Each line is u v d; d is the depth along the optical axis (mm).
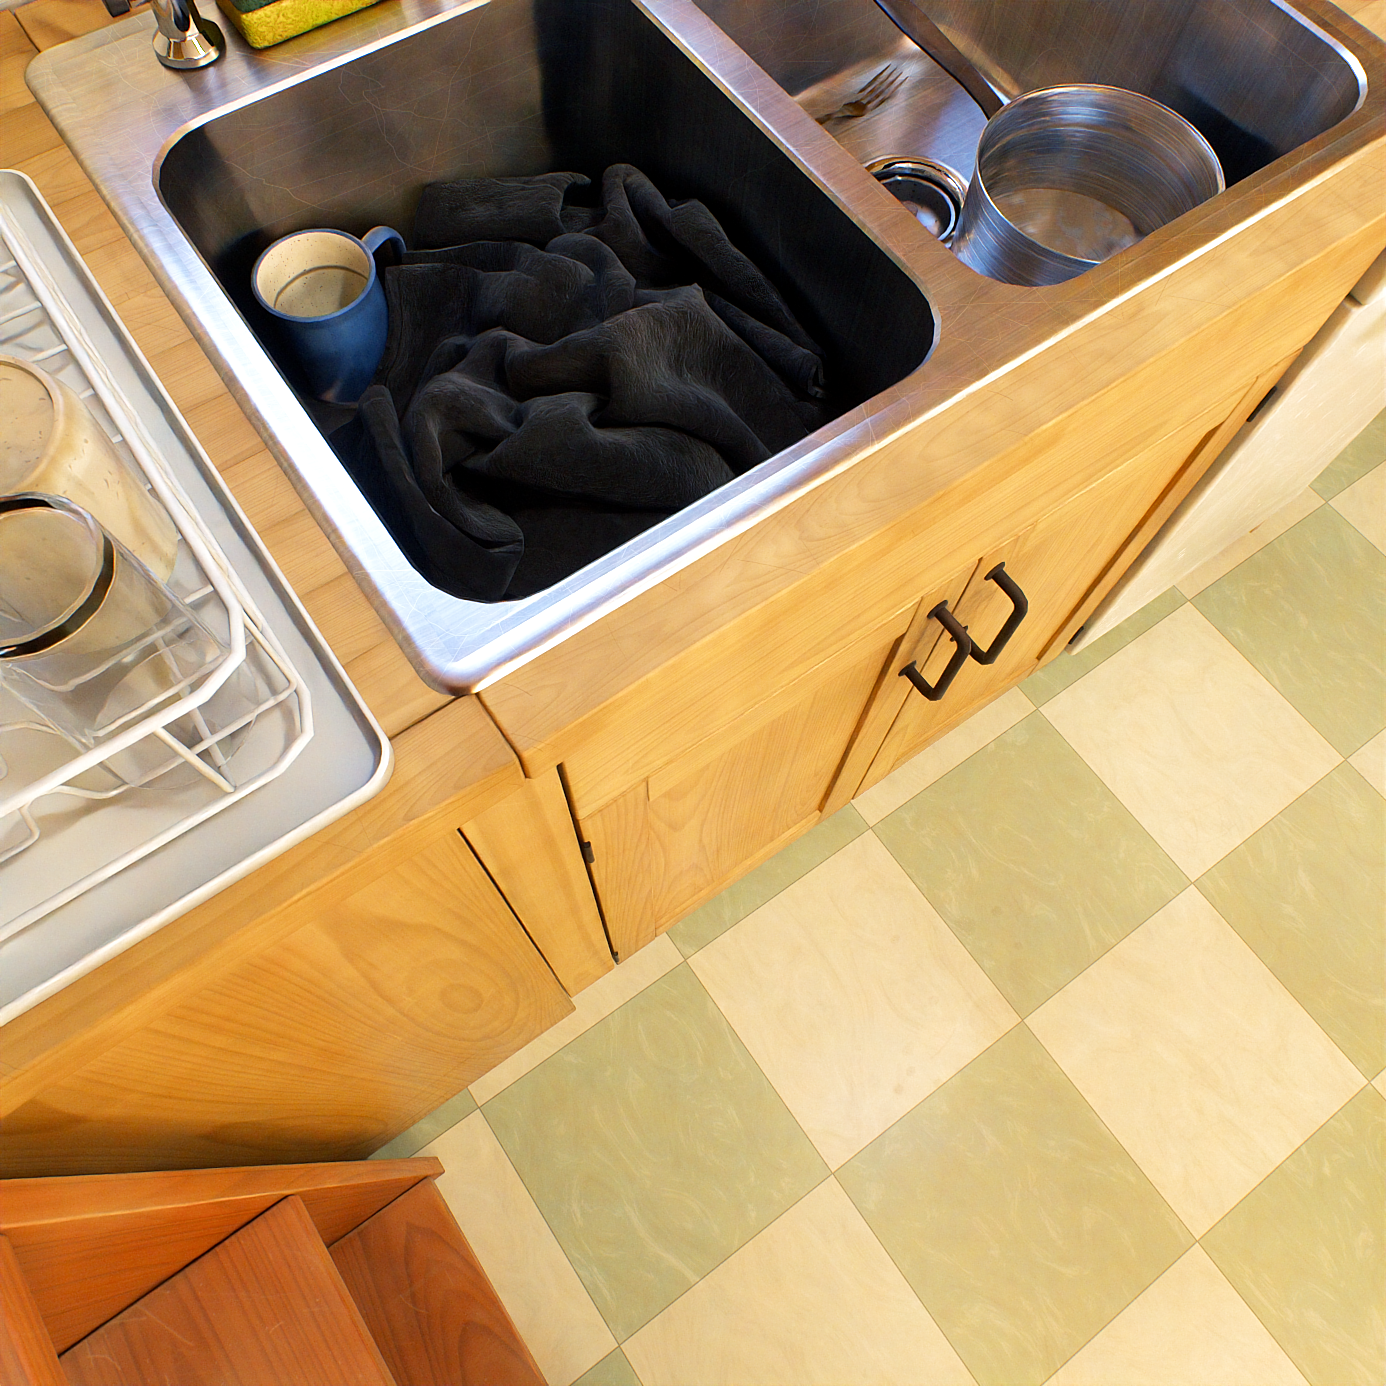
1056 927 1378
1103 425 695
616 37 729
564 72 759
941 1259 1226
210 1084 659
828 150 643
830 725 946
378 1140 1203
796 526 542
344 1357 696
